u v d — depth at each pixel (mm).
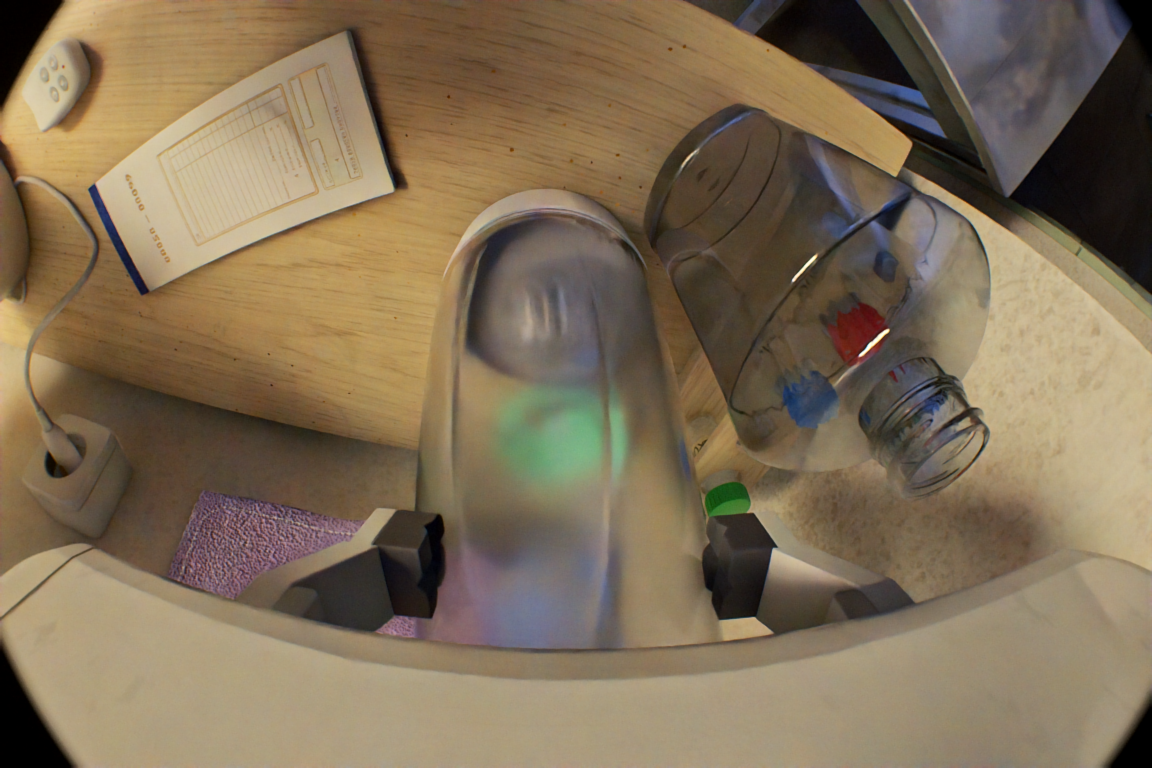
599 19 163
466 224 224
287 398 285
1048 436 155
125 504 204
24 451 168
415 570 78
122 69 118
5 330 183
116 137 141
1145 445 99
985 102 180
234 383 270
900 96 295
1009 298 187
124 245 178
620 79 183
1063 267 399
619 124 198
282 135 169
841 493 296
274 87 152
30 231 147
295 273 226
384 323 257
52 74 87
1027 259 175
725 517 91
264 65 148
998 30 146
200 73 139
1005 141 196
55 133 118
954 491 207
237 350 252
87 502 165
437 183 207
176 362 249
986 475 189
